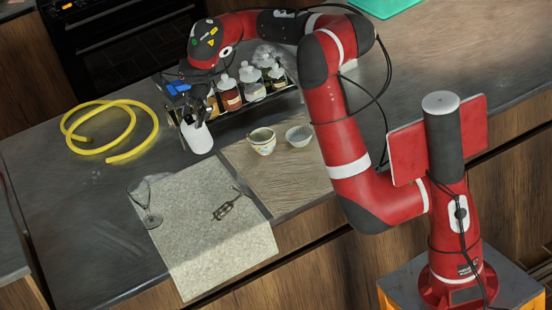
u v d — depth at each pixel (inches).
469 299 79.04
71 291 92.73
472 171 108.89
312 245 104.41
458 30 120.59
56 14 169.60
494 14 122.11
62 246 99.54
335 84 70.54
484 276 79.85
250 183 101.63
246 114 114.44
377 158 100.44
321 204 98.95
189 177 105.08
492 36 117.32
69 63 176.26
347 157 71.92
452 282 77.98
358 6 132.31
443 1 128.54
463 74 111.14
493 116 105.26
